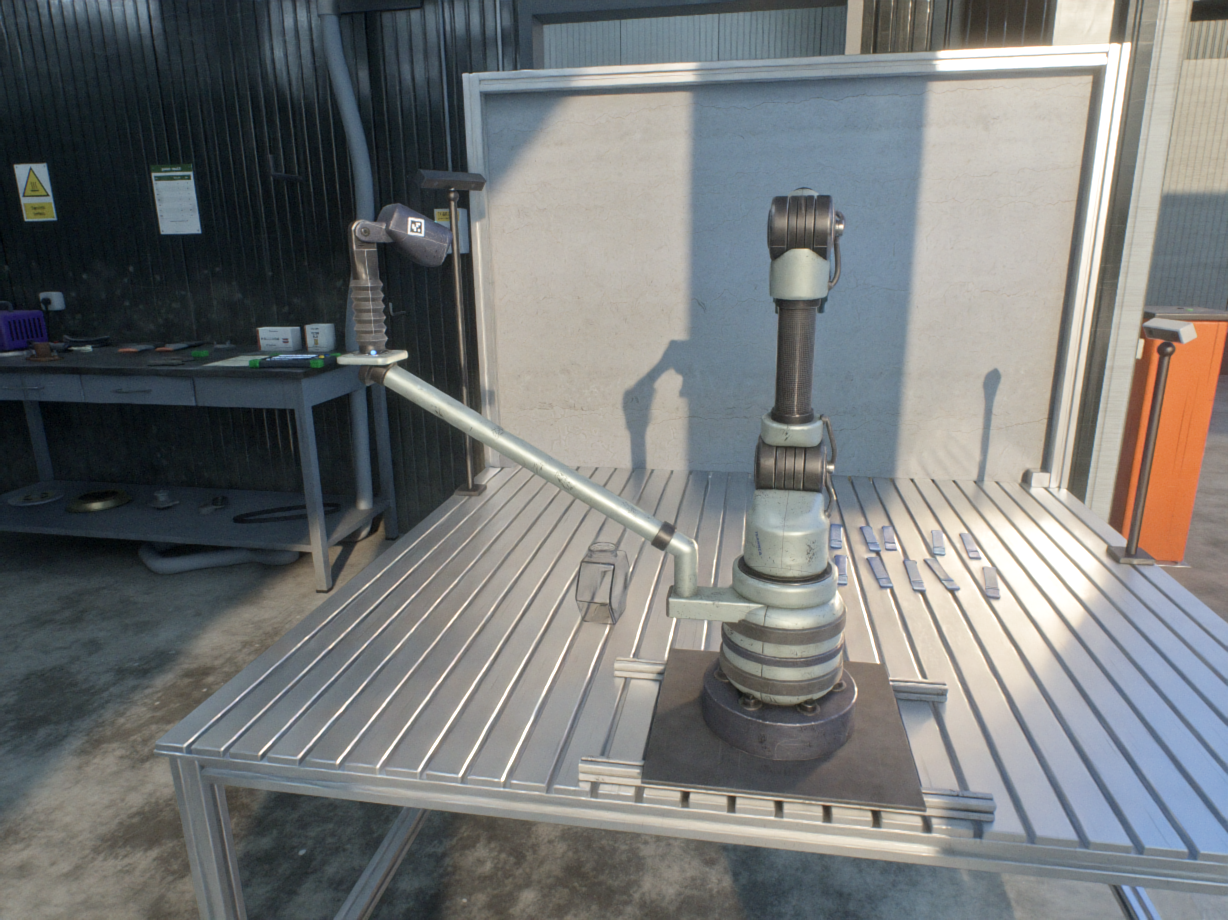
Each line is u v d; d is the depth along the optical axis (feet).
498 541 5.198
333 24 10.137
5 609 10.123
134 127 11.669
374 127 10.994
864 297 6.141
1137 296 7.713
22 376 10.505
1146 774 2.868
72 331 12.809
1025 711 3.263
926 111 5.727
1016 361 6.077
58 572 11.267
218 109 11.351
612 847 6.036
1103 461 8.178
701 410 6.596
